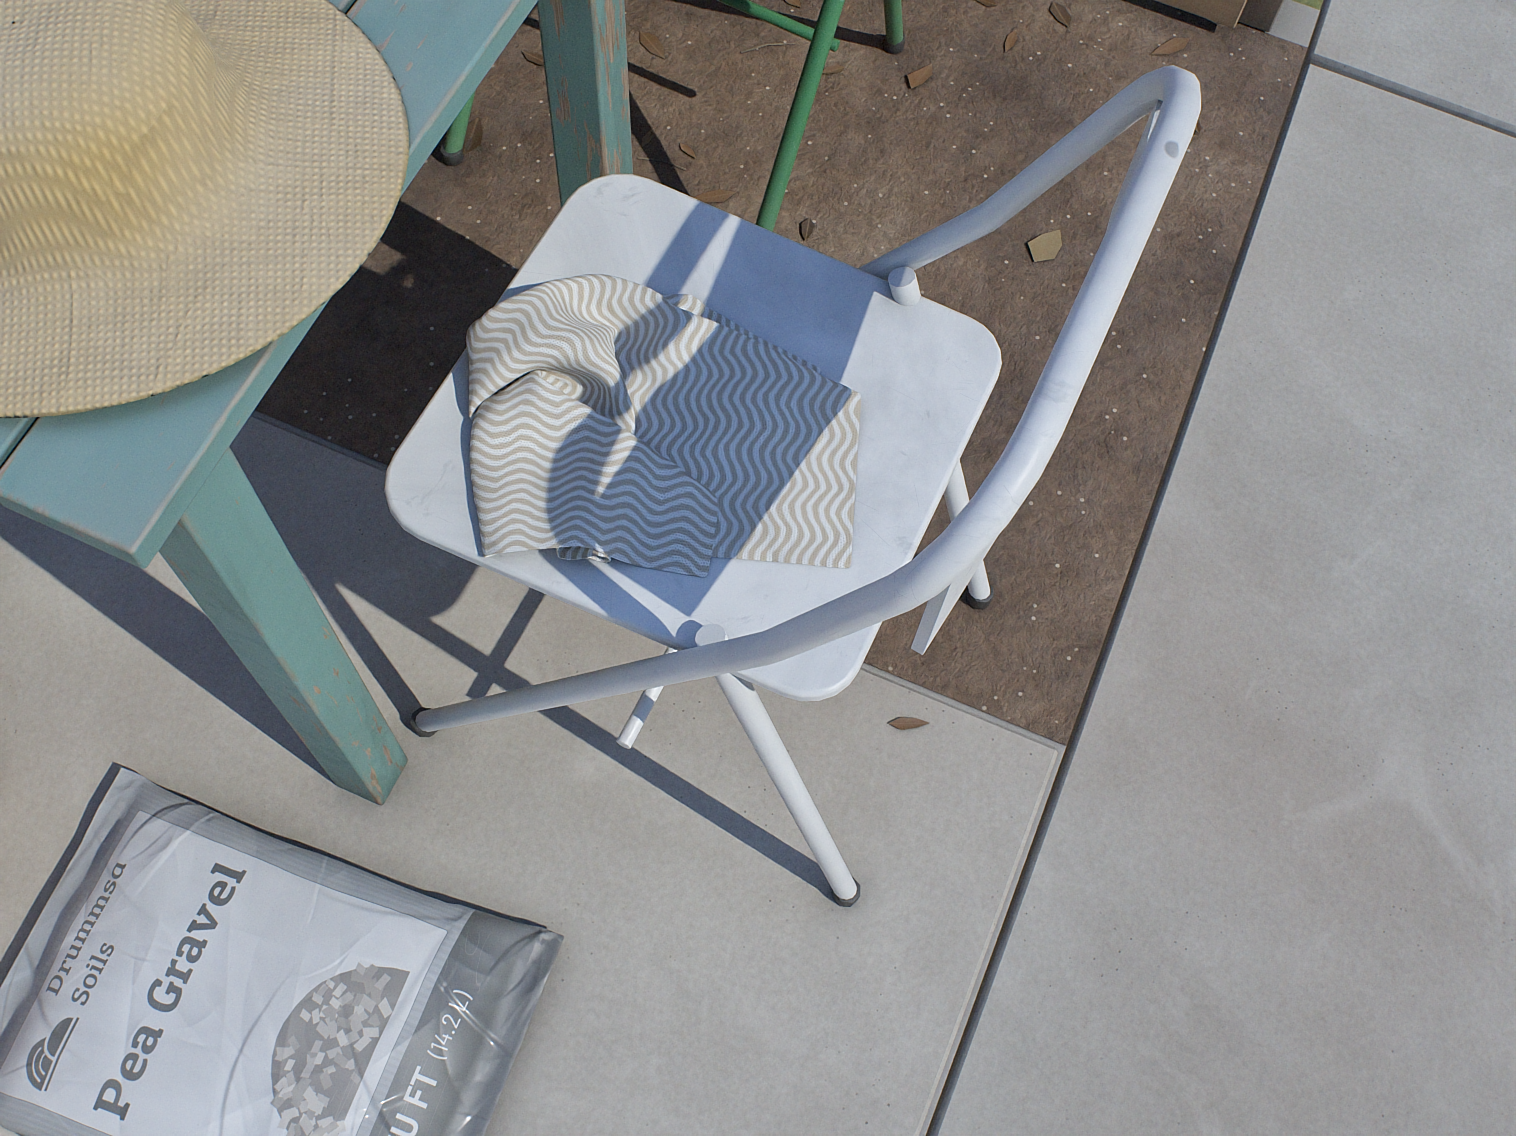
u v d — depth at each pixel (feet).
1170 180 2.580
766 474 3.511
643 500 3.431
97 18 2.376
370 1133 4.012
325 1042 4.069
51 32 2.355
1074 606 5.047
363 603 4.948
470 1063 4.206
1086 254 5.694
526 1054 4.343
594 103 4.070
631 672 3.417
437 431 3.535
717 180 5.784
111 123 2.360
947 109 5.986
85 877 4.426
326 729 3.957
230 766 4.685
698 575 3.393
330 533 5.055
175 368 2.488
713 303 3.726
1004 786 4.759
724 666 3.076
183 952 4.145
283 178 2.654
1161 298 5.624
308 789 4.664
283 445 5.197
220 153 2.574
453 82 2.838
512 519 3.372
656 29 6.121
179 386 2.481
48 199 2.393
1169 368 5.486
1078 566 5.115
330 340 5.394
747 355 3.596
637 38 6.094
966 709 4.884
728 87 6.000
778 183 5.221
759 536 3.441
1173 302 5.622
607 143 4.233
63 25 2.362
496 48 2.933
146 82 2.386
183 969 4.124
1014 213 3.383
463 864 4.581
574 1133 4.252
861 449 3.558
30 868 4.516
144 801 4.486
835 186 5.794
